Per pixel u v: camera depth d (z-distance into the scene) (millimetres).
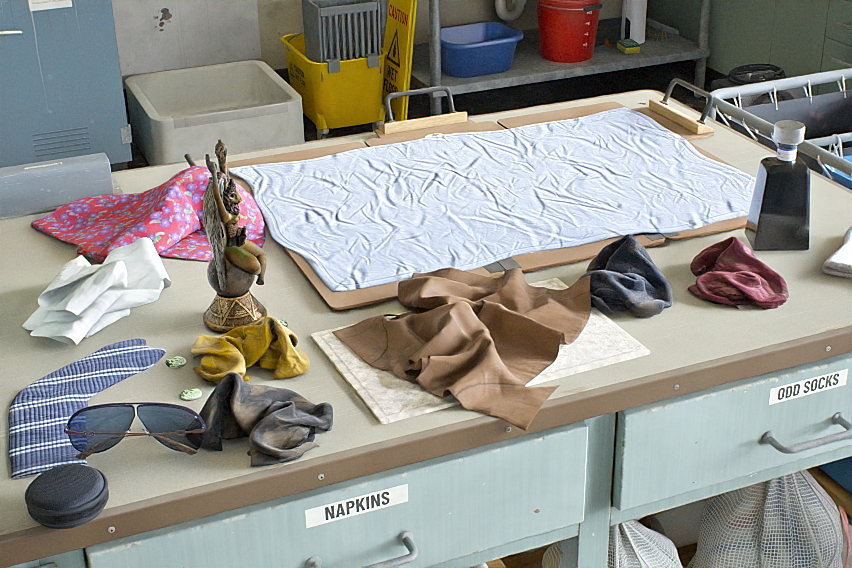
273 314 1612
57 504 1200
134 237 1766
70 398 1426
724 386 1539
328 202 1921
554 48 4833
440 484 1412
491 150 2114
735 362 1490
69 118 4107
